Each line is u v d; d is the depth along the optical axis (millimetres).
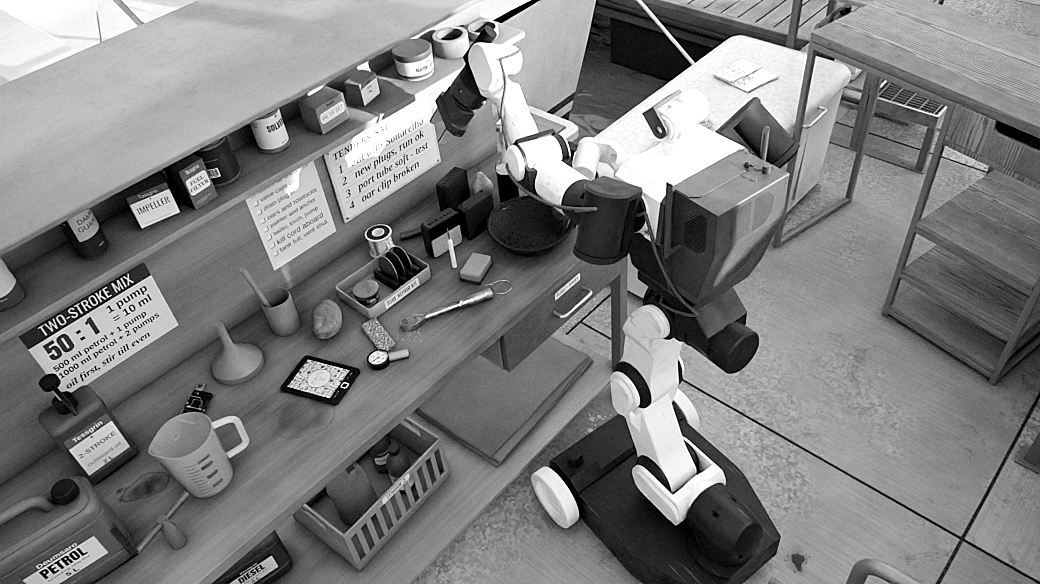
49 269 1612
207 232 1933
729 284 1713
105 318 1823
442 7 1636
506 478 2527
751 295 3265
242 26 1640
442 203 2368
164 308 1931
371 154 2212
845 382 2907
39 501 1472
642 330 1920
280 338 2069
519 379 2794
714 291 1683
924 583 2347
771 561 2433
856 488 2592
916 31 2746
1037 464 2596
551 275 2168
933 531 2463
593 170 1999
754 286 3302
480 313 2080
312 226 2171
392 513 2355
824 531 2492
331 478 1772
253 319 2129
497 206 2413
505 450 2584
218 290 2029
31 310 1525
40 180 1275
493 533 2569
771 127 1694
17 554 1445
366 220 2316
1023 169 2382
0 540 1458
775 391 2900
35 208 1218
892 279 3008
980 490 2552
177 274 1919
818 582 2375
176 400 1941
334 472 1771
